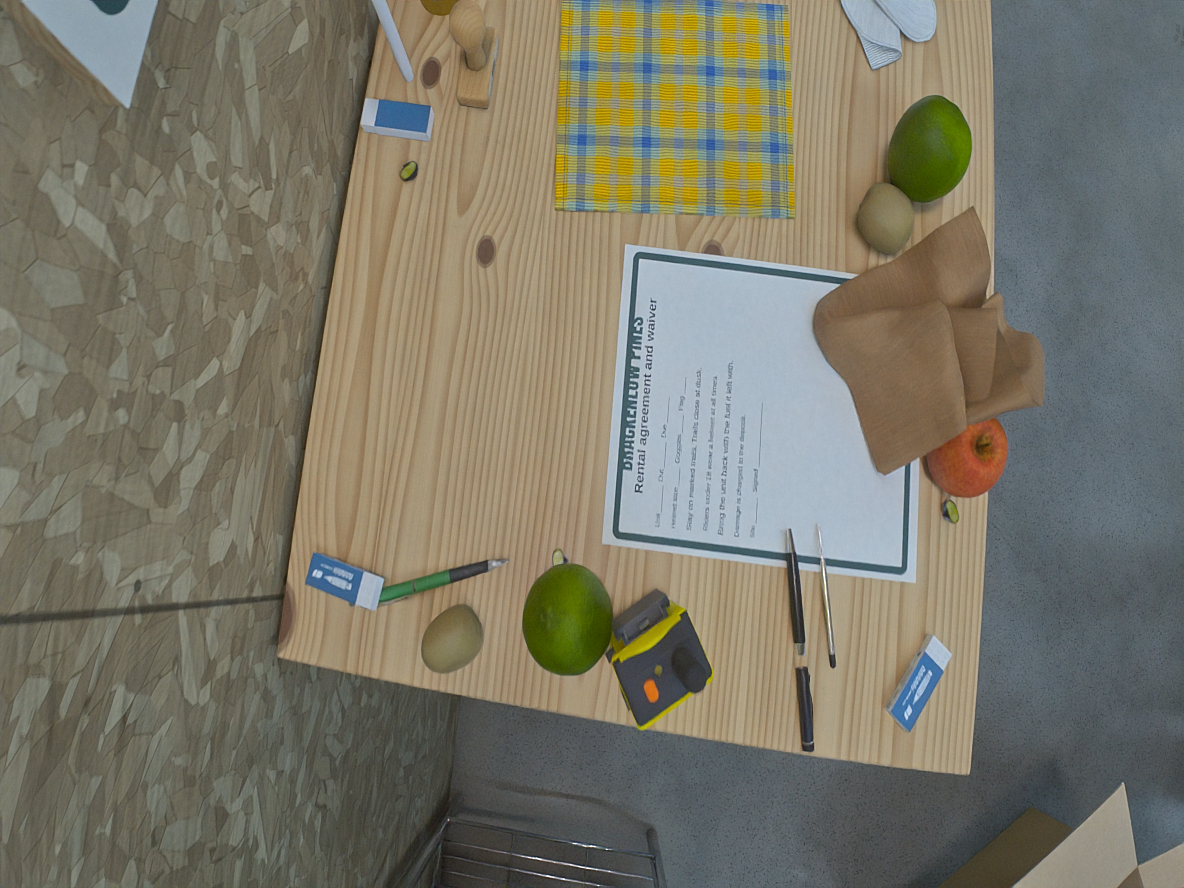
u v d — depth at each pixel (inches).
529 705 21.47
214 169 16.15
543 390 22.62
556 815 55.47
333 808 28.98
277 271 19.99
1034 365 20.86
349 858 31.60
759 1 24.32
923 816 55.52
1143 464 59.06
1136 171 62.46
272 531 21.40
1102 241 61.53
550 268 23.10
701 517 22.10
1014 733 56.31
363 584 21.03
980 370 20.14
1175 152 62.81
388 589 21.49
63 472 12.18
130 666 14.73
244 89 16.95
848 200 23.44
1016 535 58.27
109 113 12.26
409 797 42.36
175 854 16.92
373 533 22.05
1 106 9.57
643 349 22.73
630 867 55.03
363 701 31.92
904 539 22.05
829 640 21.52
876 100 23.90
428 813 48.28
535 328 22.86
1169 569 57.94
